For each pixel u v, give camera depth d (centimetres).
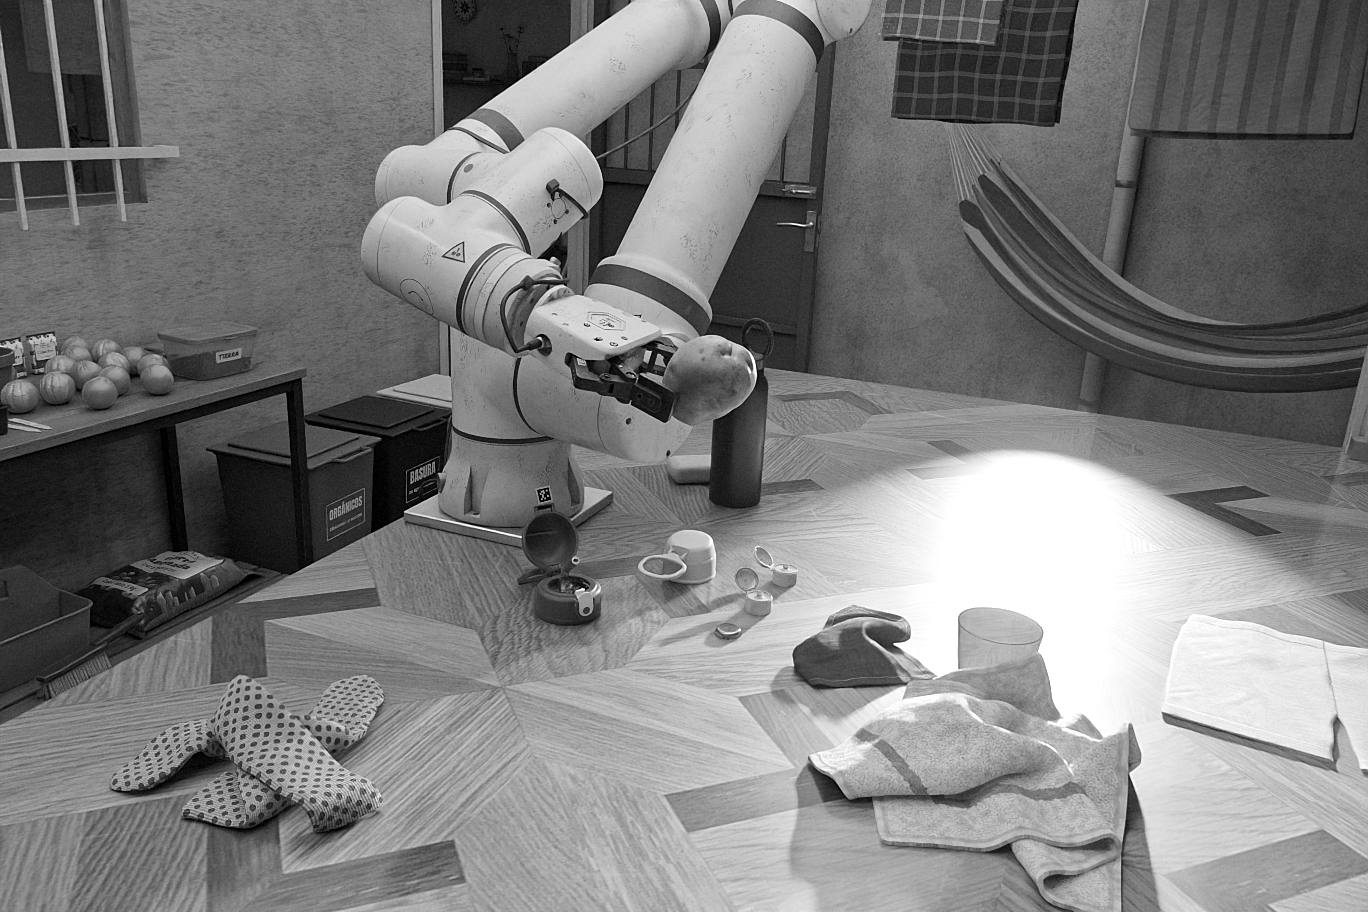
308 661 107.6
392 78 343.8
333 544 295.0
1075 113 388.4
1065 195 397.0
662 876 80.0
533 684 105.4
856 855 83.2
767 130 135.0
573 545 124.0
